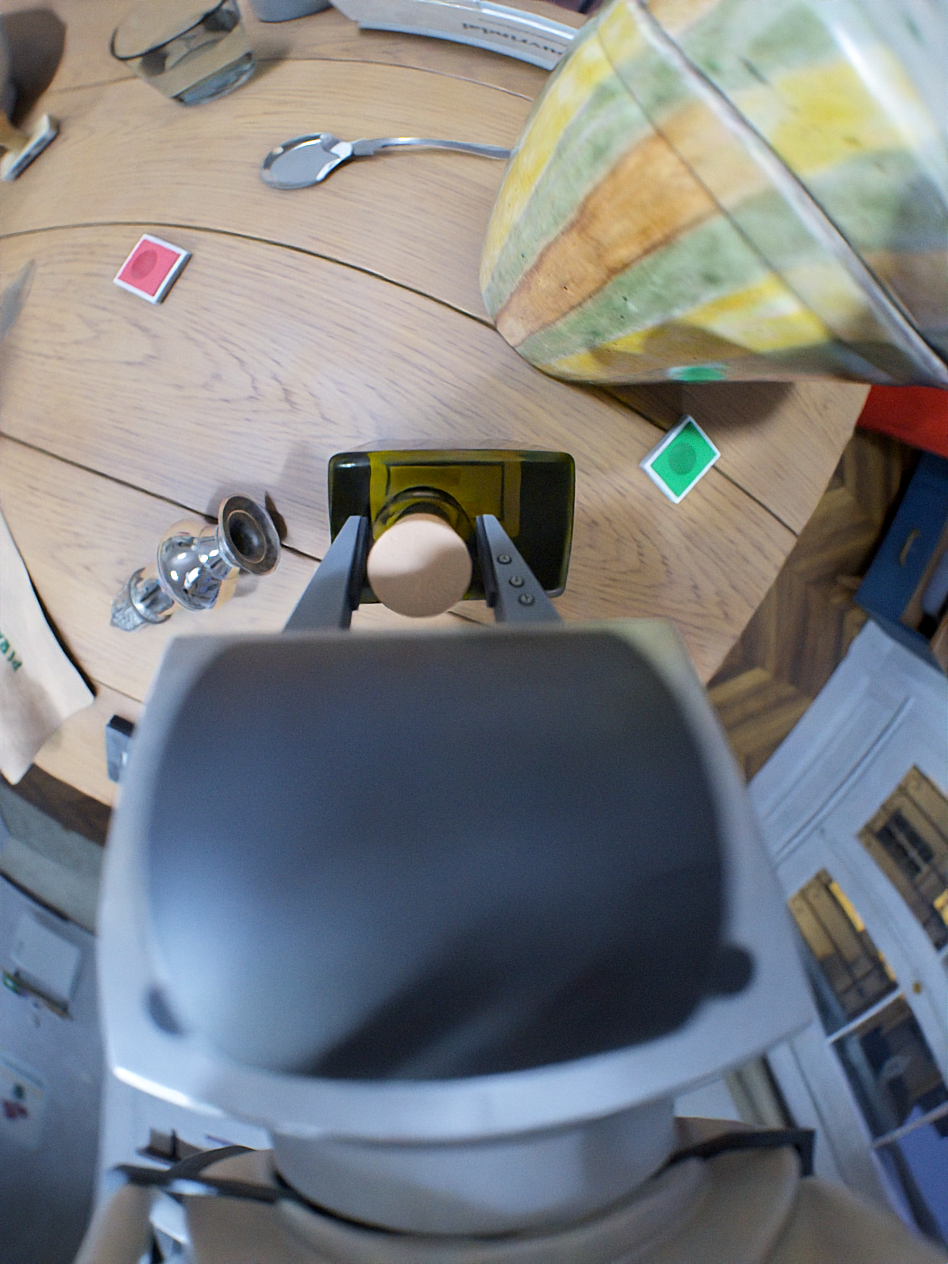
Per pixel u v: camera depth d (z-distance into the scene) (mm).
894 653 1222
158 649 252
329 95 110
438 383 213
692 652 315
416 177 156
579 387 223
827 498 1098
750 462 255
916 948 696
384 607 265
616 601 286
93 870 1403
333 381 204
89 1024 1098
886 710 1187
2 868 1411
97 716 265
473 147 146
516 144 76
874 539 1192
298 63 82
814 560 1188
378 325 194
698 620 303
